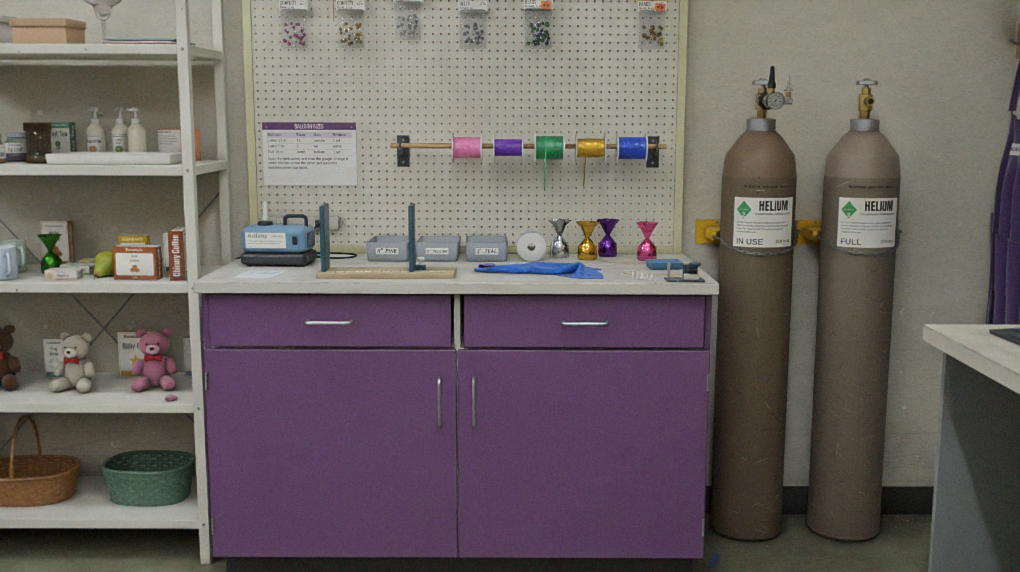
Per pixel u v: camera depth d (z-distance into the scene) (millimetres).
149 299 3565
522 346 2957
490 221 3488
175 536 3472
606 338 2953
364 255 3445
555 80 3416
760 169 3247
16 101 3462
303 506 3030
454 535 3044
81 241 3535
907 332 3582
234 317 2944
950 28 3425
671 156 3472
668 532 3042
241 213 3520
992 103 3462
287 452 3005
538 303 2937
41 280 3174
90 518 3248
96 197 3512
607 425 2992
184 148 3059
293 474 3015
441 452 3005
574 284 2904
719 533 3491
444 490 3023
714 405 3487
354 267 3067
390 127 3440
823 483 3447
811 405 3623
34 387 3365
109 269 3227
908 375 3606
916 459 3653
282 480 3018
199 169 3140
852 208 3273
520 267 3069
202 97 3460
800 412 3626
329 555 3054
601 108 3448
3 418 3631
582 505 3030
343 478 3017
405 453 3006
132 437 3641
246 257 3176
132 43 3128
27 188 3507
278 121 3437
